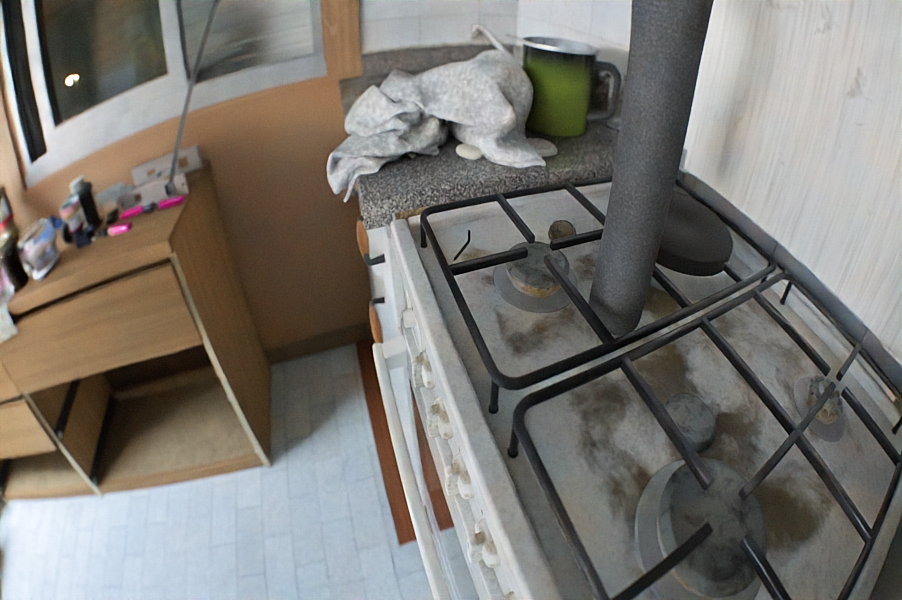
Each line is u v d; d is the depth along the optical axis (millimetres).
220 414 1172
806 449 235
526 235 447
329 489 1086
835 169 351
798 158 404
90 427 880
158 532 849
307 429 1232
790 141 411
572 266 473
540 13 1033
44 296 509
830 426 285
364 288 1444
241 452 1081
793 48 371
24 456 759
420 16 1050
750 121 470
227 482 1040
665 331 394
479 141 579
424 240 485
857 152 314
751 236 555
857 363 327
